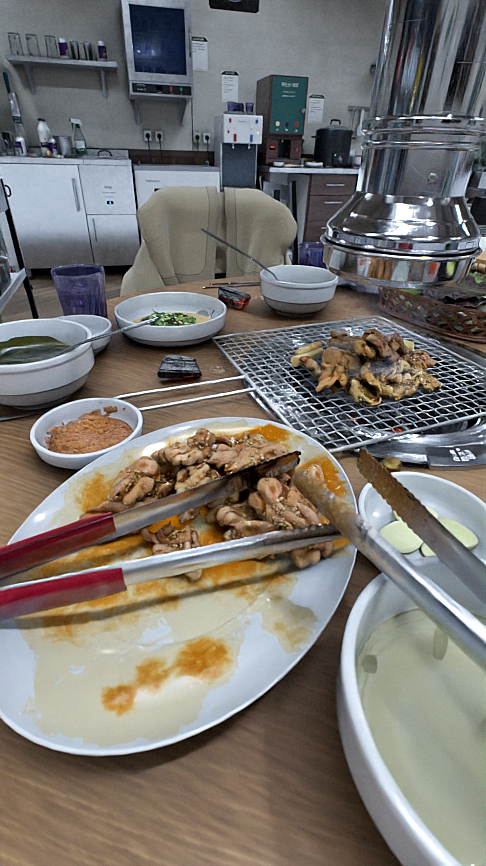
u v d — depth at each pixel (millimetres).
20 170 3039
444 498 302
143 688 192
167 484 301
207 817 165
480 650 148
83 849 156
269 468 285
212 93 3584
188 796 170
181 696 187
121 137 3595
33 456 353
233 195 1316
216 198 1313
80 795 169
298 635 207
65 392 406
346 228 371
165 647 213
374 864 155
